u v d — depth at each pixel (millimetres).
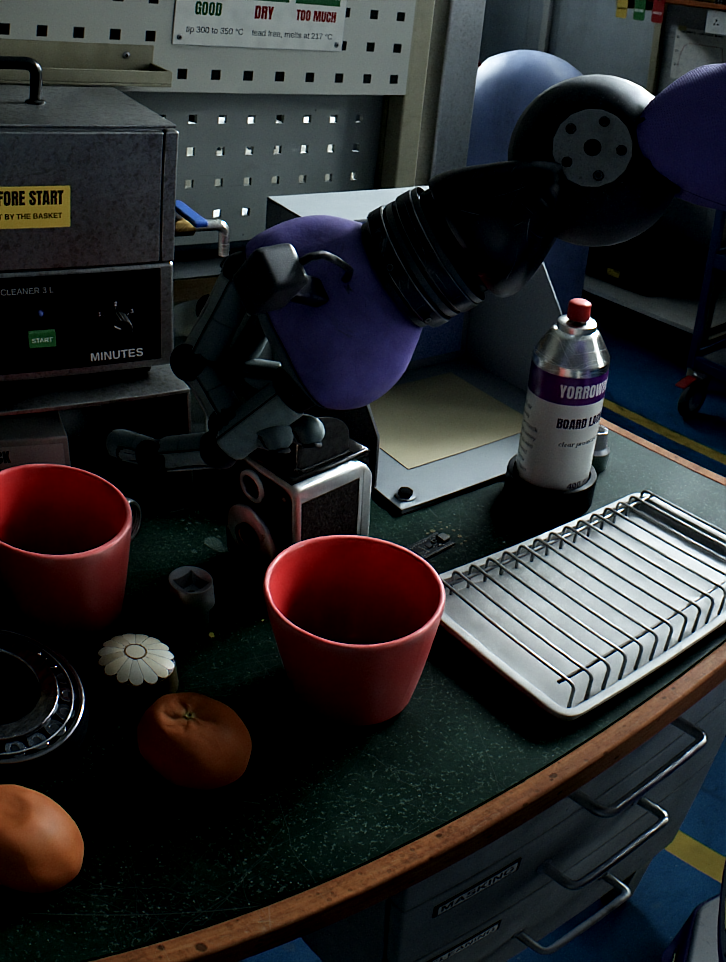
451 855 299
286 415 331
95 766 299
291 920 229
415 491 668
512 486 672
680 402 2389
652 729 418
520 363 905
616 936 656
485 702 424
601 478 734
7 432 531
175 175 580
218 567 519
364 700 376
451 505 662
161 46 820
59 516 459
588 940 649
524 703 426
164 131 573
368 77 1004
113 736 327
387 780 344
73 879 214
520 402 870
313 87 954
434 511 649
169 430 612
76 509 463
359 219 769
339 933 405
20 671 344
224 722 324
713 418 2424
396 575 457
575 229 348
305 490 494
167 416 614
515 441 782
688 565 592
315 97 1021
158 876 235
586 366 653
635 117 346
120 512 447
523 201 336
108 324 544
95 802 272
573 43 3886
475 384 902
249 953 211
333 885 258
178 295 915
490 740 388
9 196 493
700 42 3332
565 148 342
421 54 1056
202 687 391
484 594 504
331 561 458
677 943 543
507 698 429
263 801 309
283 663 396
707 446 2240
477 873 388
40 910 186
